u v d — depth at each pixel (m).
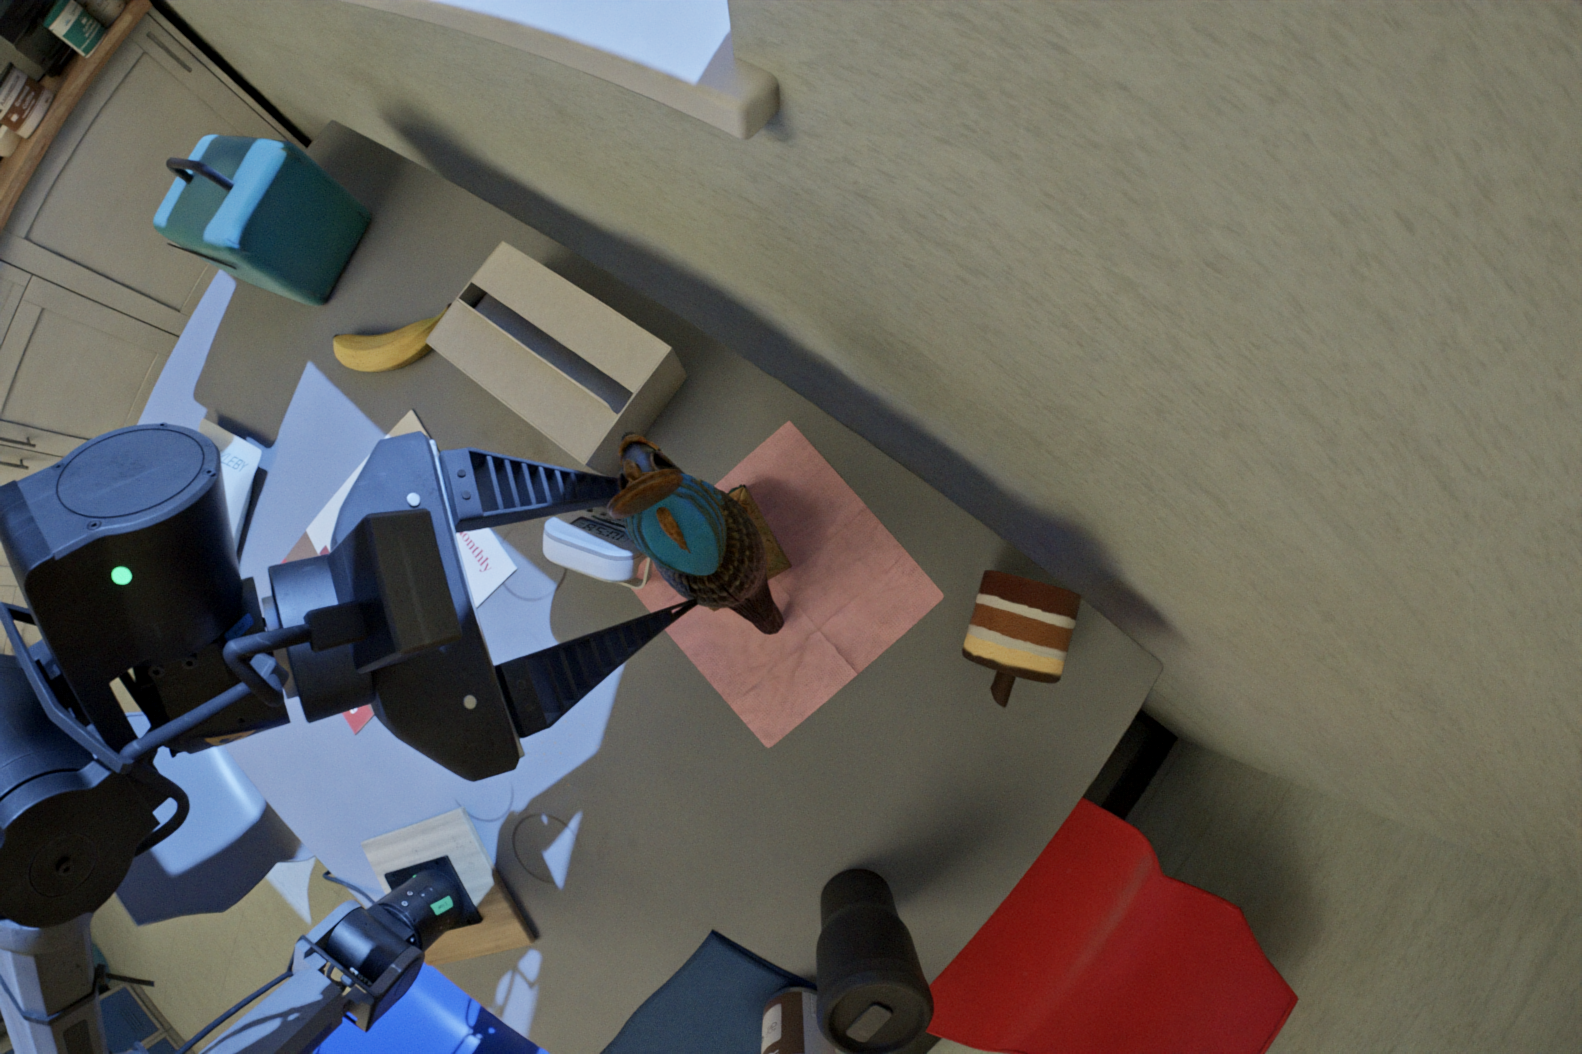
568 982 0.480
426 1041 0.659
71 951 0.072
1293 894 0.611
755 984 0.479
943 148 0.228
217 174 0.346
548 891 0.488
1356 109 0.093
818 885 0.489
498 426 0.520
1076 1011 0.687
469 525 0.246
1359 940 0.459
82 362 0.840
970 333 0.363
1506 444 0.124
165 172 0.806
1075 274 0.249
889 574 0.507
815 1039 0.395
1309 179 0.123
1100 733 0.497
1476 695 0.230
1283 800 0.746
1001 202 0.238
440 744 0.197
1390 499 0.200
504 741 0.217
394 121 0.627
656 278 0.665
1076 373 0.322
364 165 0.548
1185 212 0.173
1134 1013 0.610
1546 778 0.201
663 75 0.242
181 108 0.736
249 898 1.180
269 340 0.531
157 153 0.752
